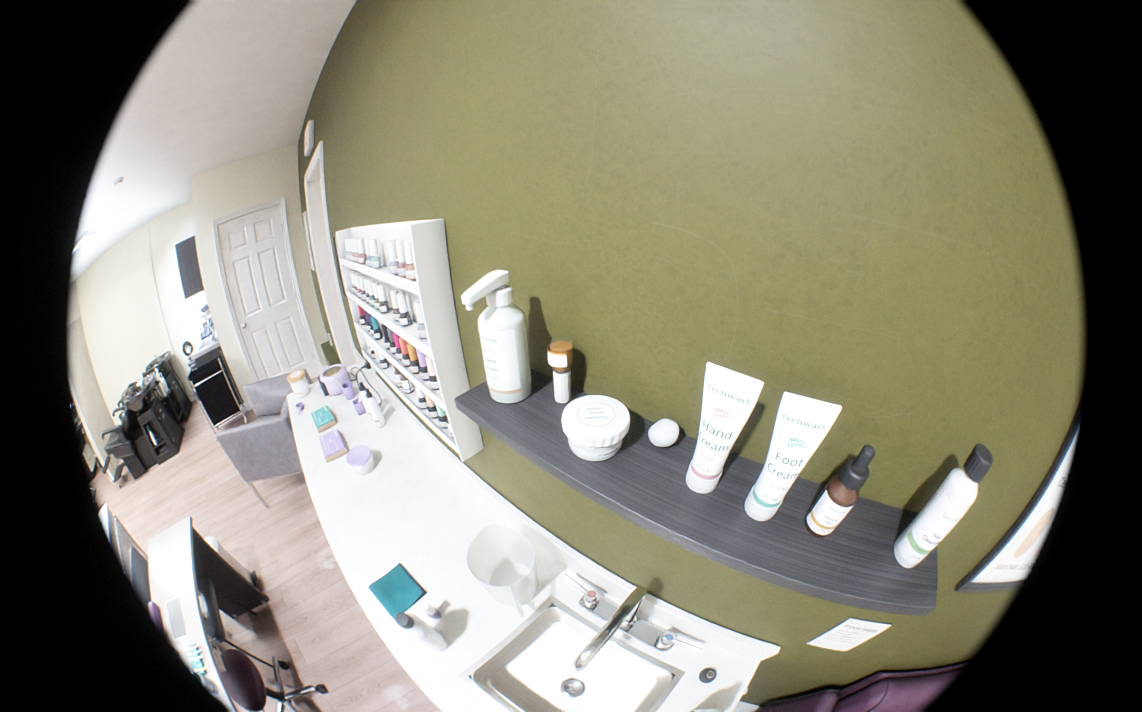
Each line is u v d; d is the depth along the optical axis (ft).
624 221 0.981
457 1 0.989
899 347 0.545
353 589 1.636
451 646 1.414
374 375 4.298
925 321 0.472
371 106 1.933
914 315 0.494
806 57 0.437
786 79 0.506
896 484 0.591
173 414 4.711
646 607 1.681
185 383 6.444
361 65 1.924
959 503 0.268
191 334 6.721
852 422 0.687
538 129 1.045
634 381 1.183
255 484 4.787
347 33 2.081
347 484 2.703
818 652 0.881
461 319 1.865
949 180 0.305
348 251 3.042
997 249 0.234
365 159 2.263
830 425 0.579
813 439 0.605
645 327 1.073
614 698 1.307
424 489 2.833
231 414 6.217
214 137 2.842
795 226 0.661
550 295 1.309
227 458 5.117
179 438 4.535
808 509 0.713
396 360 2.585
